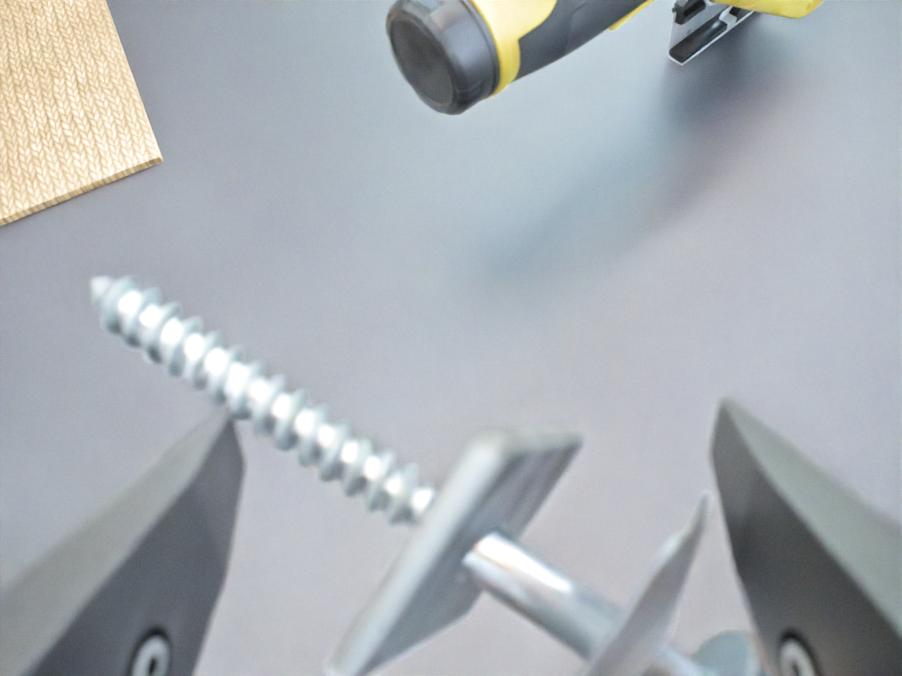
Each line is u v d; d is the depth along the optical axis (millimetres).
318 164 372
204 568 94
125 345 330
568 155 357
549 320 313
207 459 95
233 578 273
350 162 371
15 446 311
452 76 225
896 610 65
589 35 252
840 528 75
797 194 331
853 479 267
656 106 367
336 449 102
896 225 318
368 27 420
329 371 312
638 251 326
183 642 90
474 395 300
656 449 280
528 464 94
